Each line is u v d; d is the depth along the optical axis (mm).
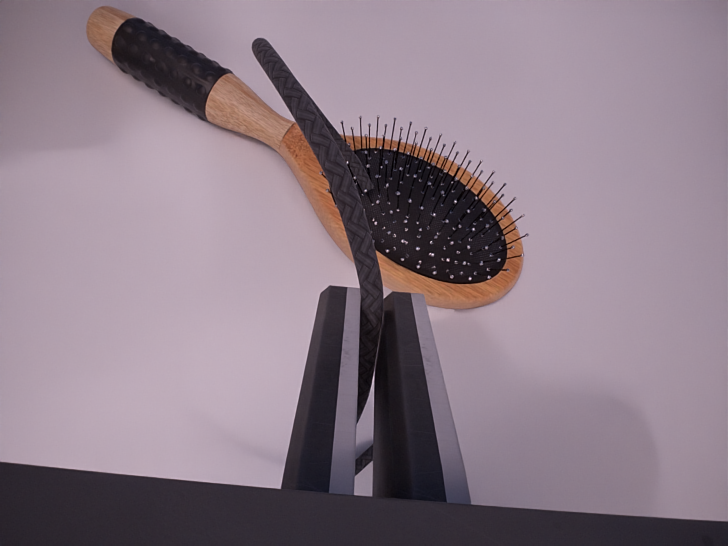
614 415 199
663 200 223
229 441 183
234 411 186
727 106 238
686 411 202
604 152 225
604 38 240
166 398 185
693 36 246
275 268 199
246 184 206
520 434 193
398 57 227
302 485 54
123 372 185
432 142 218
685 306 212
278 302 196
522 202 216
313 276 200
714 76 241
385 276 188
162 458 180
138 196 201
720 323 212
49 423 179
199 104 192
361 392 104
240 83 193
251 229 202
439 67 227
